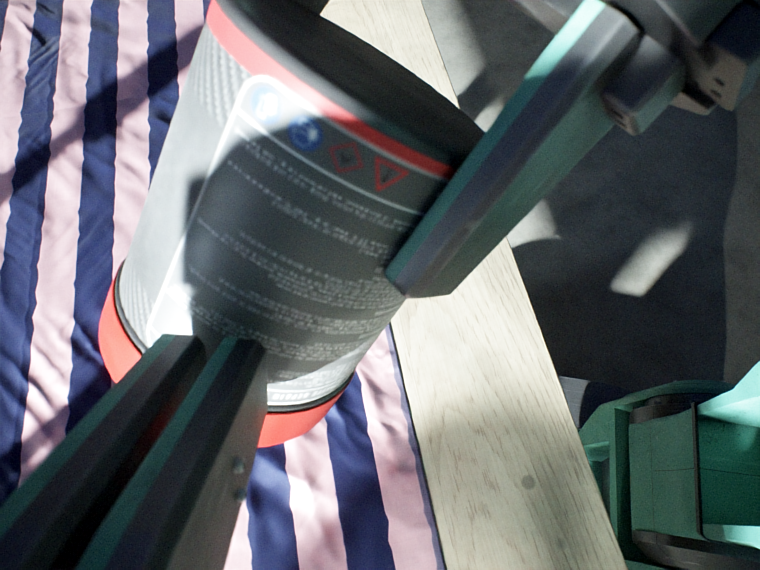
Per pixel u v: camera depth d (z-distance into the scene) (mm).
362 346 126
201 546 68
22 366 354
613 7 77
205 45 92
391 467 326
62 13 511
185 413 78
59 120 450
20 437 333
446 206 91
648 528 450
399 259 98
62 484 62
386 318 123
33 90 466
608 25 73
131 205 412
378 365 355
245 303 103
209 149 92
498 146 84
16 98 462
